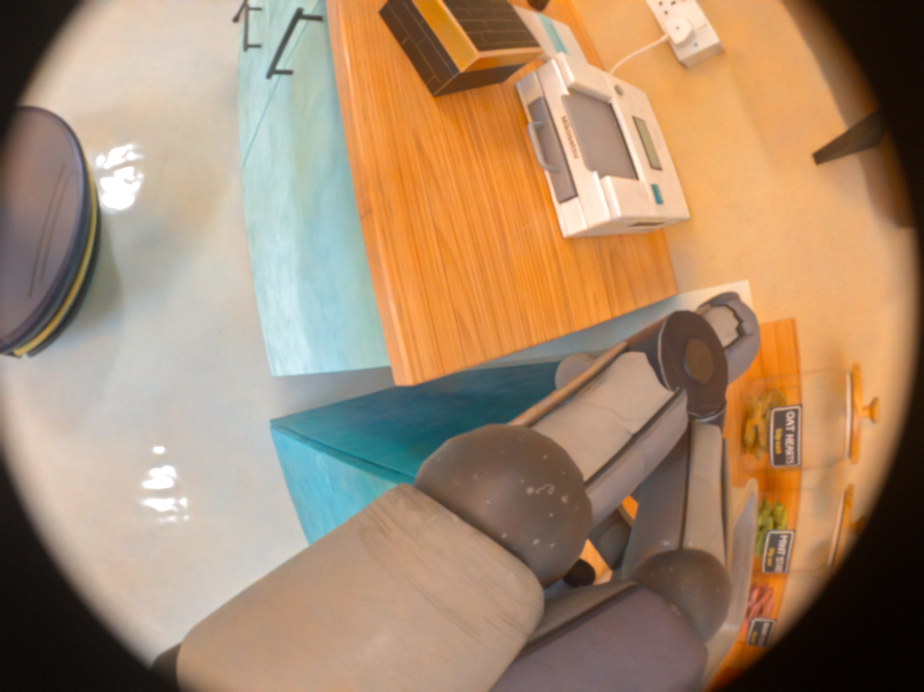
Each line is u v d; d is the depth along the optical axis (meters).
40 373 0.614
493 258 0.417
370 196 0.352
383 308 0.358
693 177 0.602
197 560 0.751
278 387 0.982
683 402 0.051
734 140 0.526
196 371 0.869
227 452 0.873
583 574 0.099
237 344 0.942
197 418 0.848
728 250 0.575
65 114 0.695
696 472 0.056
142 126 0.847
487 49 0.361
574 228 0.464
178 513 0.760
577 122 0.429
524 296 0.432
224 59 1.006
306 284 0.593
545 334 0.441
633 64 0.638
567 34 0.607
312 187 0.528
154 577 0.667
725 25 0.471
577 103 0.439
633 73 0.643
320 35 0.467
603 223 0.435
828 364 0.441
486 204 0.426
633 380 0.053
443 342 0.367
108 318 0.754
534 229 0.461
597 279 0.514
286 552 0.890
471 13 0.362
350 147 0.369
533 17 0.556
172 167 0.896
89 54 0.730
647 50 0.606
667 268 0.646
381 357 0.433
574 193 0.454
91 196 0.623
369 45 0.378
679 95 0.584
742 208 0.541
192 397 0.851
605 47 0.673
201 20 0.963
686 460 0.057
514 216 0.446
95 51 0.742
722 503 0.053
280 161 0.639
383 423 0.663
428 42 0.374
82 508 0.606
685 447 0.060
